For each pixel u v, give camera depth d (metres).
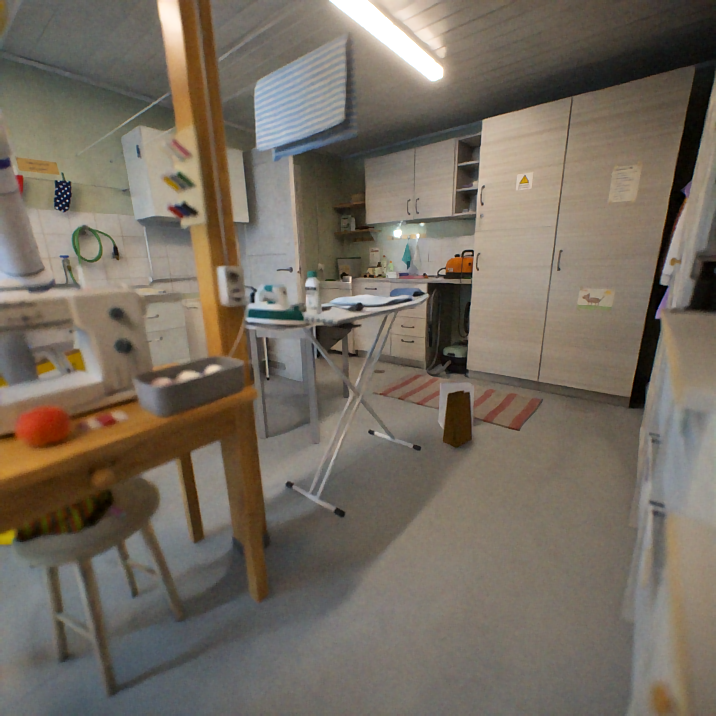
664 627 0.574
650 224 2.227
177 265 2.971
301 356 2.871
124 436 0.746
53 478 0.682
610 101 2.218
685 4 1.788
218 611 1.140
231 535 1.457
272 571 1.283
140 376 0.897
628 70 2.418
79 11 1.732
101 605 1.170
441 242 3.713
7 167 1.068
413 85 2.555
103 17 1.778
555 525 1.469
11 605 1.178
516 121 2.555
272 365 3.467
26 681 0.960
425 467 1.898
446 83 2.537
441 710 0.878
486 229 2.846
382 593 1.188
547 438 2.167
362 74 2.386
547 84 2.589
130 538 1.454
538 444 2.101
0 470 0.630
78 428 0.777
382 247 4.187
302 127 1.322
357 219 4.322
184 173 1.006
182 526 1.513
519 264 2.751
